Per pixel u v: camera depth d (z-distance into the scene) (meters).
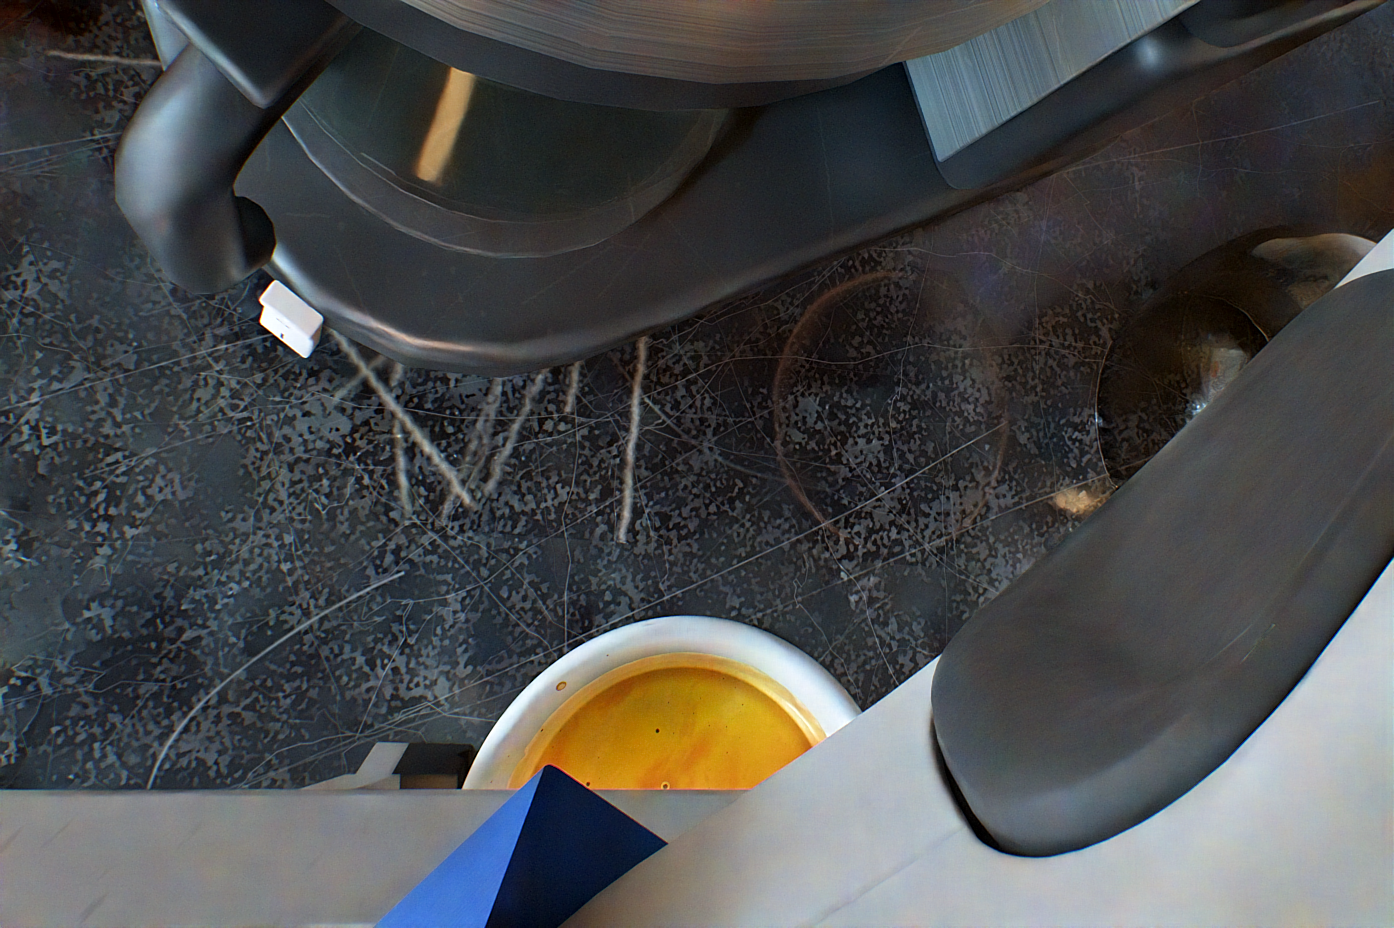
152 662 0.348
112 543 0.348
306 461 0.366
